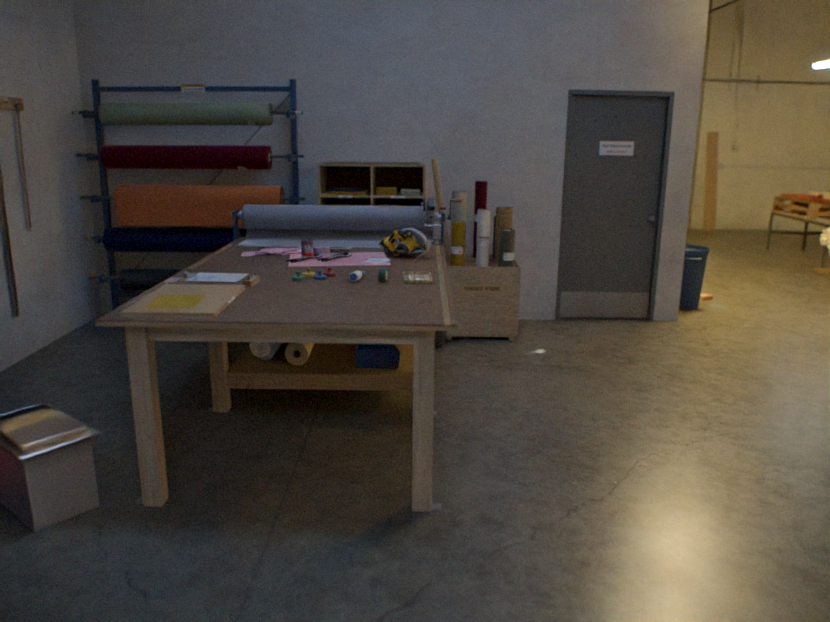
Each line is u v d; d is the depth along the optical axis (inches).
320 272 144.87
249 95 234.69
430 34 229.19
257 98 234.92
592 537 115.63
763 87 489.12
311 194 242.99
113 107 219.81
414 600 99.48
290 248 178.66
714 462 142.68
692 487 132.37
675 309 252.16
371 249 183.36
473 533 116.63
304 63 231.90
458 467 139.93
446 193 242.44
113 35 230.04
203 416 163.48
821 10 475.35
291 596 99.97
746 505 125.79
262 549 111.32
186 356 207.16
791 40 480.75
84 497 120.85
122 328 235.86
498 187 241.73
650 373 196.61
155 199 225.46
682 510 124.12
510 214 226.53
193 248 230.63
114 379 187.04
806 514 122.63
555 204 243.01
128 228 231.57
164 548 111.03
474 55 230.74
